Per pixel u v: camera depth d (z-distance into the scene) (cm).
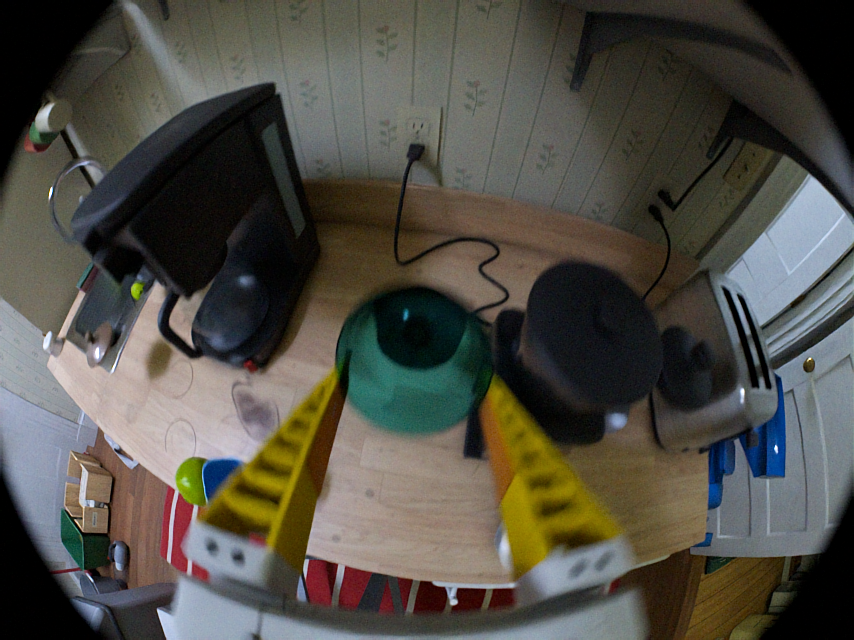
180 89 26.5
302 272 43.3
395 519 30.0
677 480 31.6
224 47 22.1
